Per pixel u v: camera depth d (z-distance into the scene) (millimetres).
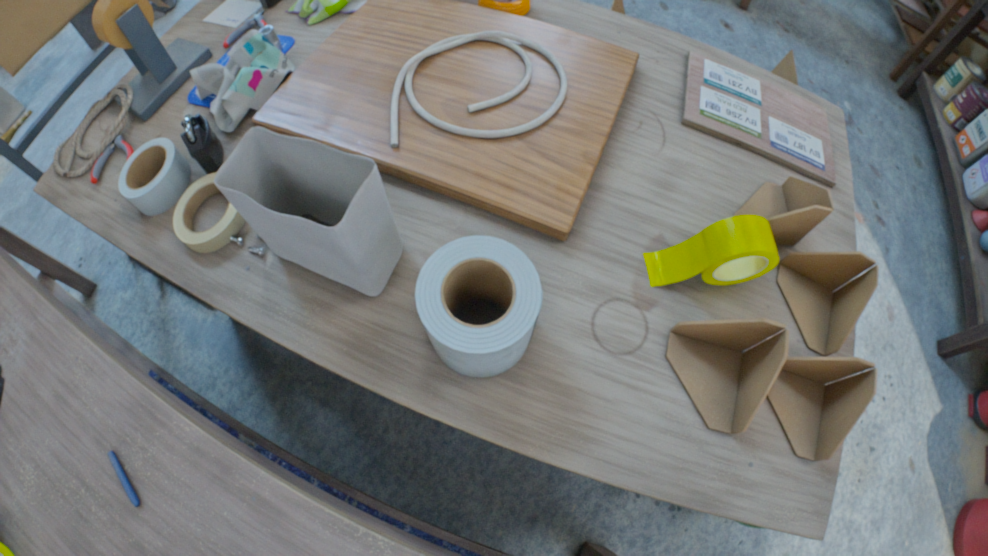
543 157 504
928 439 1071
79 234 1333
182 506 339
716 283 468
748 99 580
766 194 520
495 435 410
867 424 1106
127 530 321
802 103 589
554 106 525
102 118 583
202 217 498
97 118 584
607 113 535
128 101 553
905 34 1712
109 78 1712
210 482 351
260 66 567
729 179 532
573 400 424
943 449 1053
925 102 1541
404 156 502
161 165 525
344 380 1164
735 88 588
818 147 551
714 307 463
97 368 387
